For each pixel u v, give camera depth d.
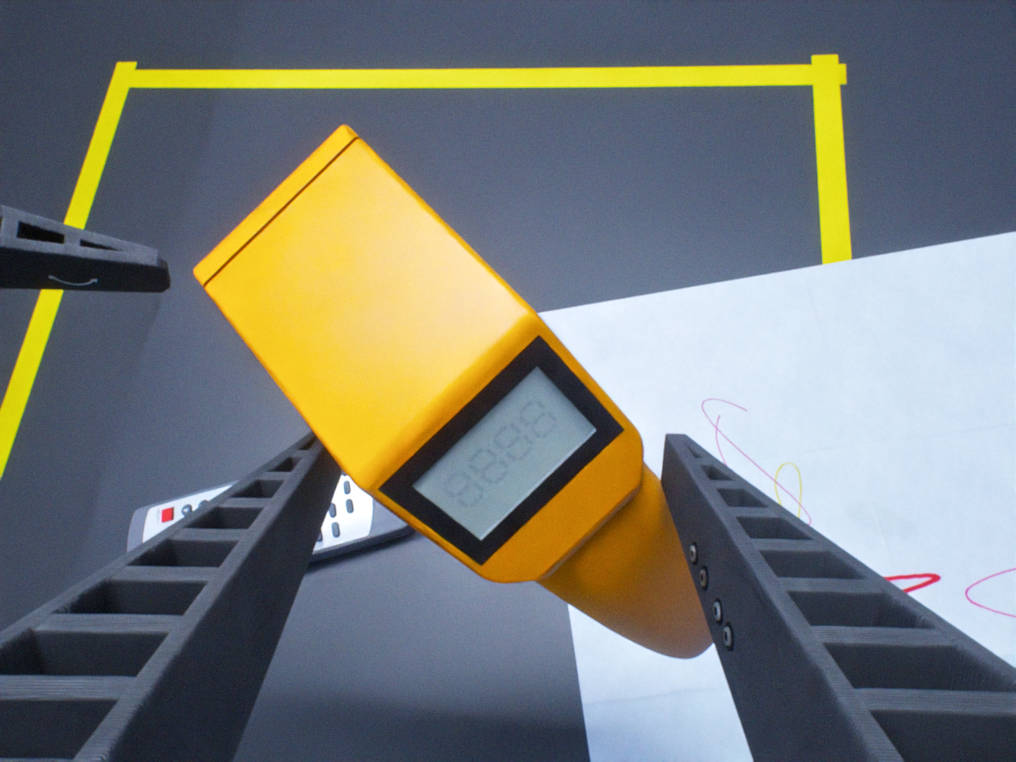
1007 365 0.426
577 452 0.127
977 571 0.391
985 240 0.454
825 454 0.422
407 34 0.575
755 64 0.522
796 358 0.444
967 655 0.078
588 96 0.532
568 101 0.533
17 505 0.478
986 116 0.484
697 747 0.380
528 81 0.543
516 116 0.534
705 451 0.135
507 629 0.412
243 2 0.609
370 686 0.412
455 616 0.419
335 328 0.122
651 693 0.391
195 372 0.495
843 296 0.454
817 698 0.074
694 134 0.509
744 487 0.119
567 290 0.480
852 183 0.480
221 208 0.540
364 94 0.560
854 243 0.465
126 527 0.463
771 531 0.110
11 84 0.611
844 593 0.089
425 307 0.118
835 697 0.071
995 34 0.504
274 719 0.412
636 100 0.525
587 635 0.405
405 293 0.120
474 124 0.536
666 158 0.505
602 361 0.459
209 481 0.467
